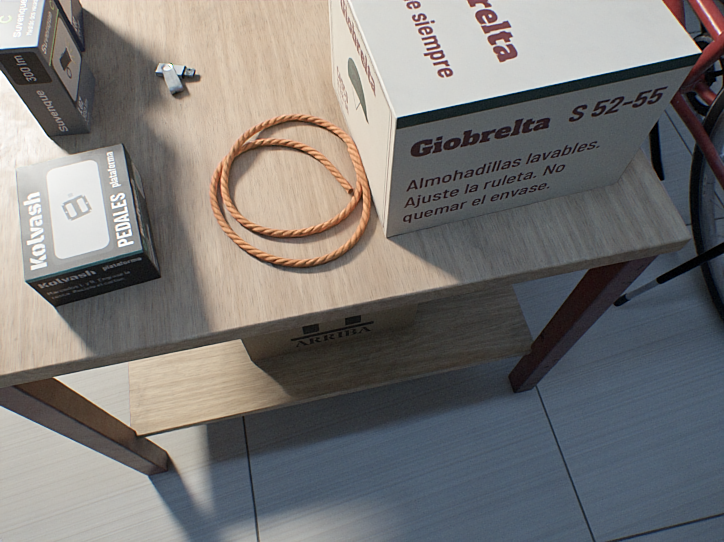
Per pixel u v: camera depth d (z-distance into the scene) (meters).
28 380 0.588
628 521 1.086
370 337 1.057
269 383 1.016
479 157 0.556
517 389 1.169
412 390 1.196
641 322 1.271
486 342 1.055
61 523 1.077
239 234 0.644
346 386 1.015
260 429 1.158
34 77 0.626
